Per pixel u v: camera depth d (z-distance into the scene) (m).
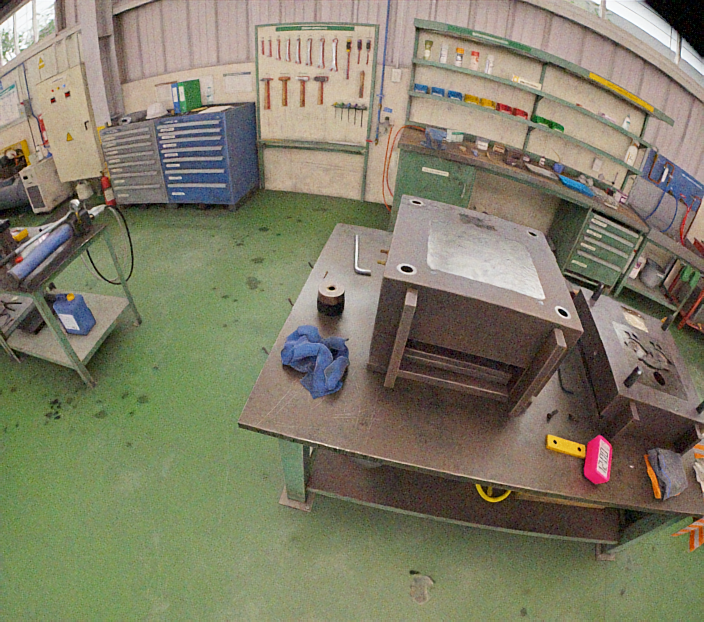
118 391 1.811
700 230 2.013
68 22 1.817
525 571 1.285
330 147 2.904
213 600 1.216
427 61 1.893
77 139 2.844
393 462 0.845
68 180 3.331
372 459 0.859
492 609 1.195
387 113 2.532
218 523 1.418
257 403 0.930
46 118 2.581
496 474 0.818
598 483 0.790
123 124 2.526
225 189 2.901
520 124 2.205
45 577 1.158
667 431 0.813
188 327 2.121
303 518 1.451
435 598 1.241
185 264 2.550
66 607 1.096
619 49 1.256
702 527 0.763
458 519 1.290
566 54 1.592
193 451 1.619
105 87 2.429
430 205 1.016
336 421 0.904
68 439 1.608
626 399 0.787
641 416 0.811
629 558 1.251
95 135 2.829
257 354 1.996
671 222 2.009
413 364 0.987
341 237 1.454
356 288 1.234
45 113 2.522
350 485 1.377
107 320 1.876
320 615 1.204
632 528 1.115
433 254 0.825
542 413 0.932
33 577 1.144
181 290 2.349
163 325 2.132
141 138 2.524
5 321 1.902
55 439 1.600
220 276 2.445
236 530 1.404
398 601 1.239
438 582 1.282
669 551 1.226
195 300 2.280
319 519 1.451
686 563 1.154
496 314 0.741
